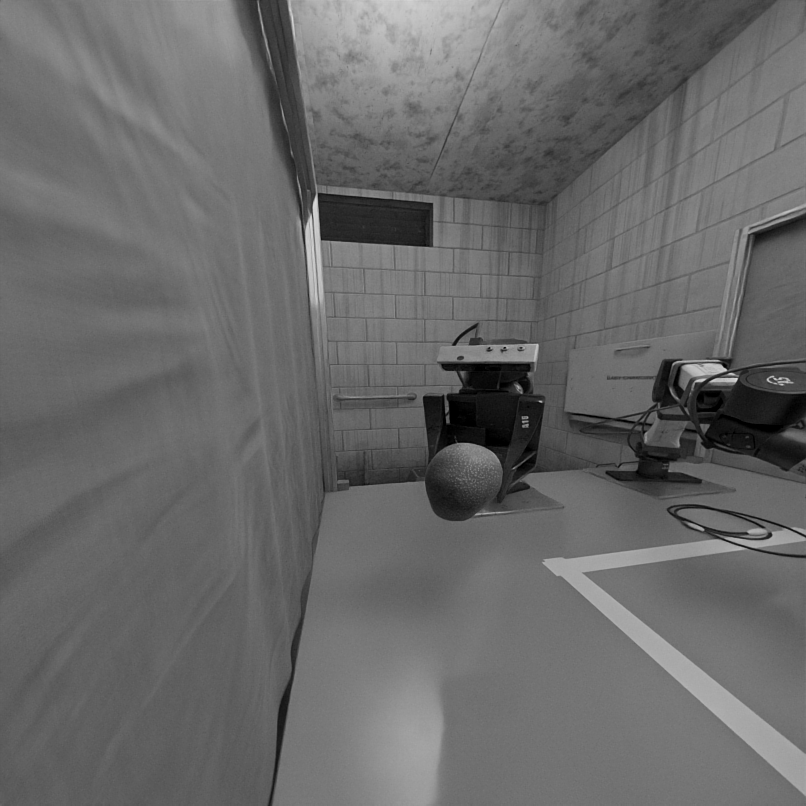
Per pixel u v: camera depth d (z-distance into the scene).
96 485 0.084
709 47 1.088
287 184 0.447
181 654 0.118
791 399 0.276
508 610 0.357
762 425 0.317
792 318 0.767
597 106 1.319
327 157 1.599
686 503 0.653
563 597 0.377
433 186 1.850
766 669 0.282
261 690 0.196
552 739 0.229
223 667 0.148
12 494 0.063
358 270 1.947
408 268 1.996
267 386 0.269
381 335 2.051
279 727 0.703
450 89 1.233
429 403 0.303
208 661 0.136
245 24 0.270
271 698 0.226
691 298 1.233
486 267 2.081
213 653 0.140
